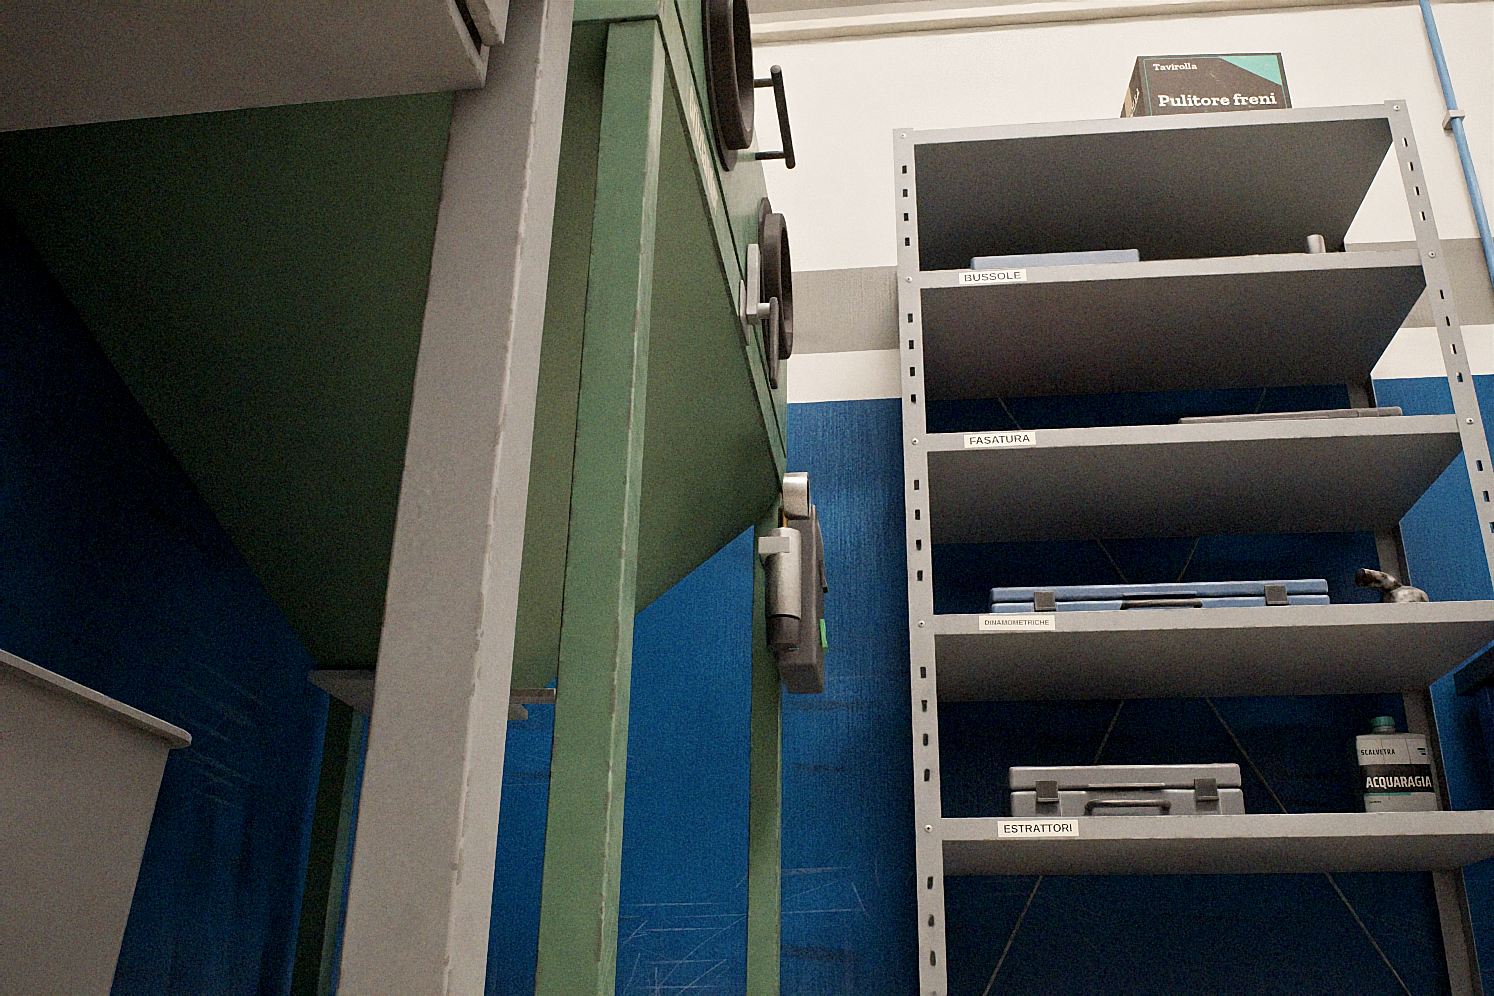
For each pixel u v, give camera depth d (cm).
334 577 109.2
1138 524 229.1
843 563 243.4
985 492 217.1
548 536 112.6
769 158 144.3
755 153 144.3
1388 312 217.8
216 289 100.2
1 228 110.6
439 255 67.1
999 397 249.7
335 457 104.8
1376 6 278.1
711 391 130.1
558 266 96.8
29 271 114.2
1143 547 237.1
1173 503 220.0
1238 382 242.1
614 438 76.5
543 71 71.7
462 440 62.5
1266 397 245.5
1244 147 224.4
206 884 139.9
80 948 47.6
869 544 244.2
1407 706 217.7
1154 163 229.2
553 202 73.0
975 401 253.0
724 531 153.9
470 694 57.4
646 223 83.1
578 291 97.6
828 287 267.5
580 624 72.2
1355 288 211.1
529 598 115.0
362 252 97.9
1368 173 230.0
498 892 227.5
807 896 220.6
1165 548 236.5
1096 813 187.5
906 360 208.9
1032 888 216.3
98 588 123.0
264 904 152.3
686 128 100.0
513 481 64.0
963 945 214.2
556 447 106.2
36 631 113.7
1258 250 253.5
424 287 98.5
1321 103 270.0
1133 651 197.3
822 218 274.4
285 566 109.3
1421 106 266.6
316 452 104.8
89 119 73.1
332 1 64.5
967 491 216.8
